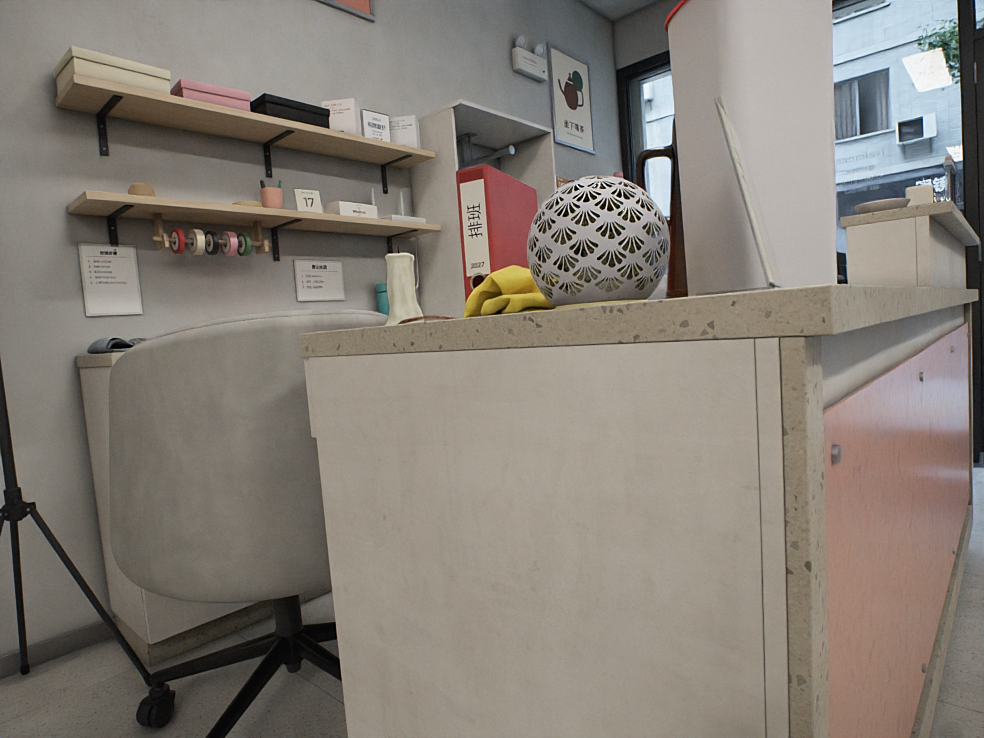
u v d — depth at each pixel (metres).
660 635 0.532
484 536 0.672
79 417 1.807
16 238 1.690
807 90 0.584
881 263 1.213
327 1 2.437
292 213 2.101
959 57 2.937
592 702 0.592
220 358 0.963
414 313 0.935
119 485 1.076
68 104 1.745
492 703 0.693
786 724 0.463
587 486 0.569
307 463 1.020
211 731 1.157
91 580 1.827
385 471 0.785
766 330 0.444
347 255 2.532
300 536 1.029
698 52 0.616
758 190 0.584
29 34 1.709
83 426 1.815
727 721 0.496
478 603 0.691
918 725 0.971
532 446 0.611
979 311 2.974
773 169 0.585
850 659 0.577
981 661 1.393
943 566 1.288
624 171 4.236
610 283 0.598
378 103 2.651
